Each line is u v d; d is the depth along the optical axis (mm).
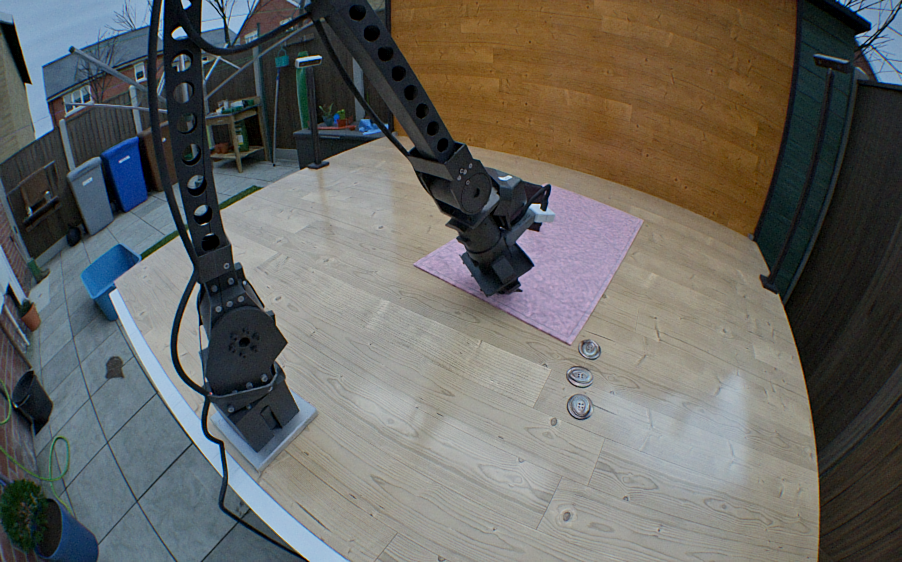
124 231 3050
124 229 3098
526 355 516
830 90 274
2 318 1151
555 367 496
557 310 585
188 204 232
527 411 441
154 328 547
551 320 566
